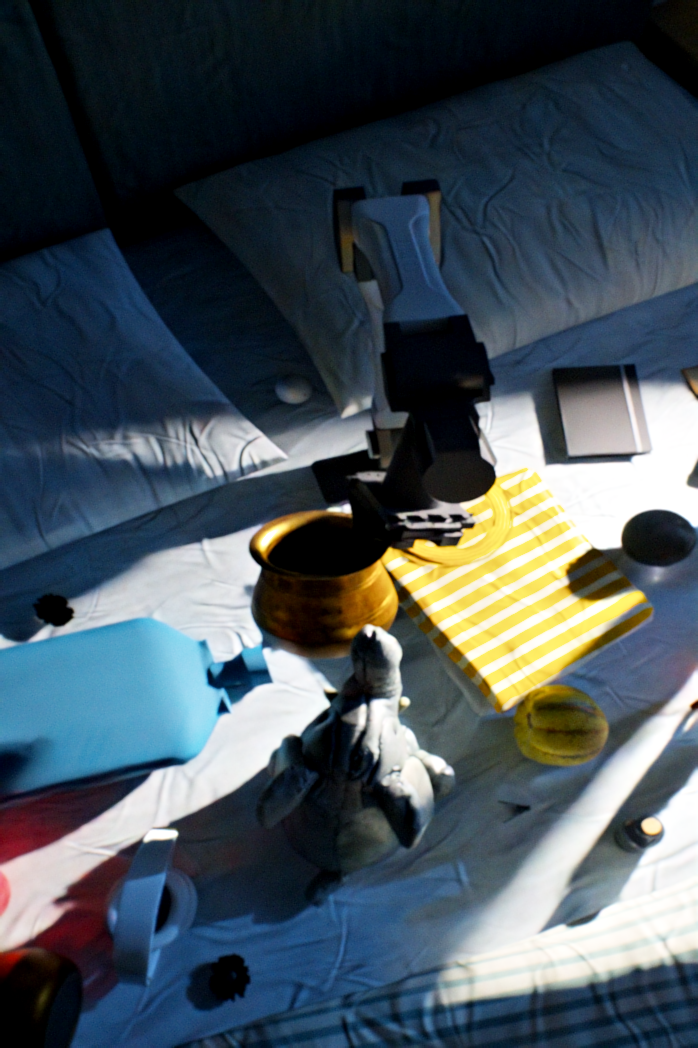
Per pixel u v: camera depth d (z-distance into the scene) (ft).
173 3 4.390
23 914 3.975
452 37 5.270
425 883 4.011
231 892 4.005
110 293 4.748
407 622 4.441
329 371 4.688
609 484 4.713
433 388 3.251
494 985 3.530
